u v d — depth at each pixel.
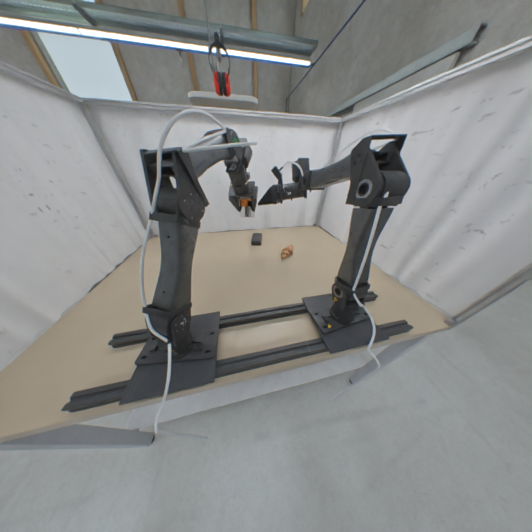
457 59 1.215
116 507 0.603
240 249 0.873
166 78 3.900
